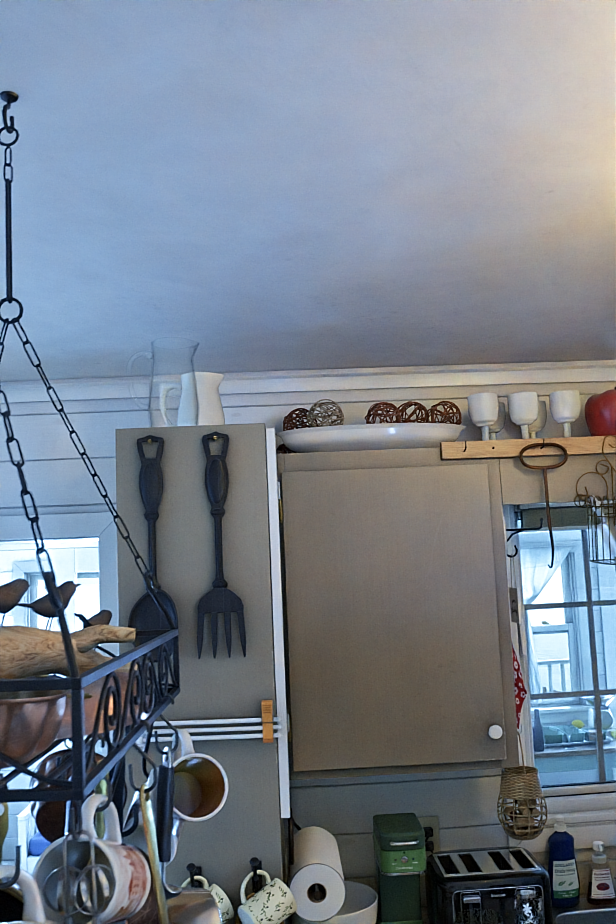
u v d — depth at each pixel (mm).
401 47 937
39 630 897
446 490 2106
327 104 1051
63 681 574
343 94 1030
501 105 1067
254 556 1801
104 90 995
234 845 1717
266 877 1657
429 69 982
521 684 2209
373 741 2016
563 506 2440
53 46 904
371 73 987
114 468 2410
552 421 2466
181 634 1774
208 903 947
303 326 2012
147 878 770
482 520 2098
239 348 2181
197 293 1743
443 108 1070
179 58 940
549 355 2389
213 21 877
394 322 2010
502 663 2069
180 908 923
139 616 1764
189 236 1448
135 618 1761
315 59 954
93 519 2370
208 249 1510
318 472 2103
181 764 1055
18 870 554
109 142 1118
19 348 2082
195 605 1783
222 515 1795
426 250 1559
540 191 1324
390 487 2103
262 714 1720
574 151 1195
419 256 1589
